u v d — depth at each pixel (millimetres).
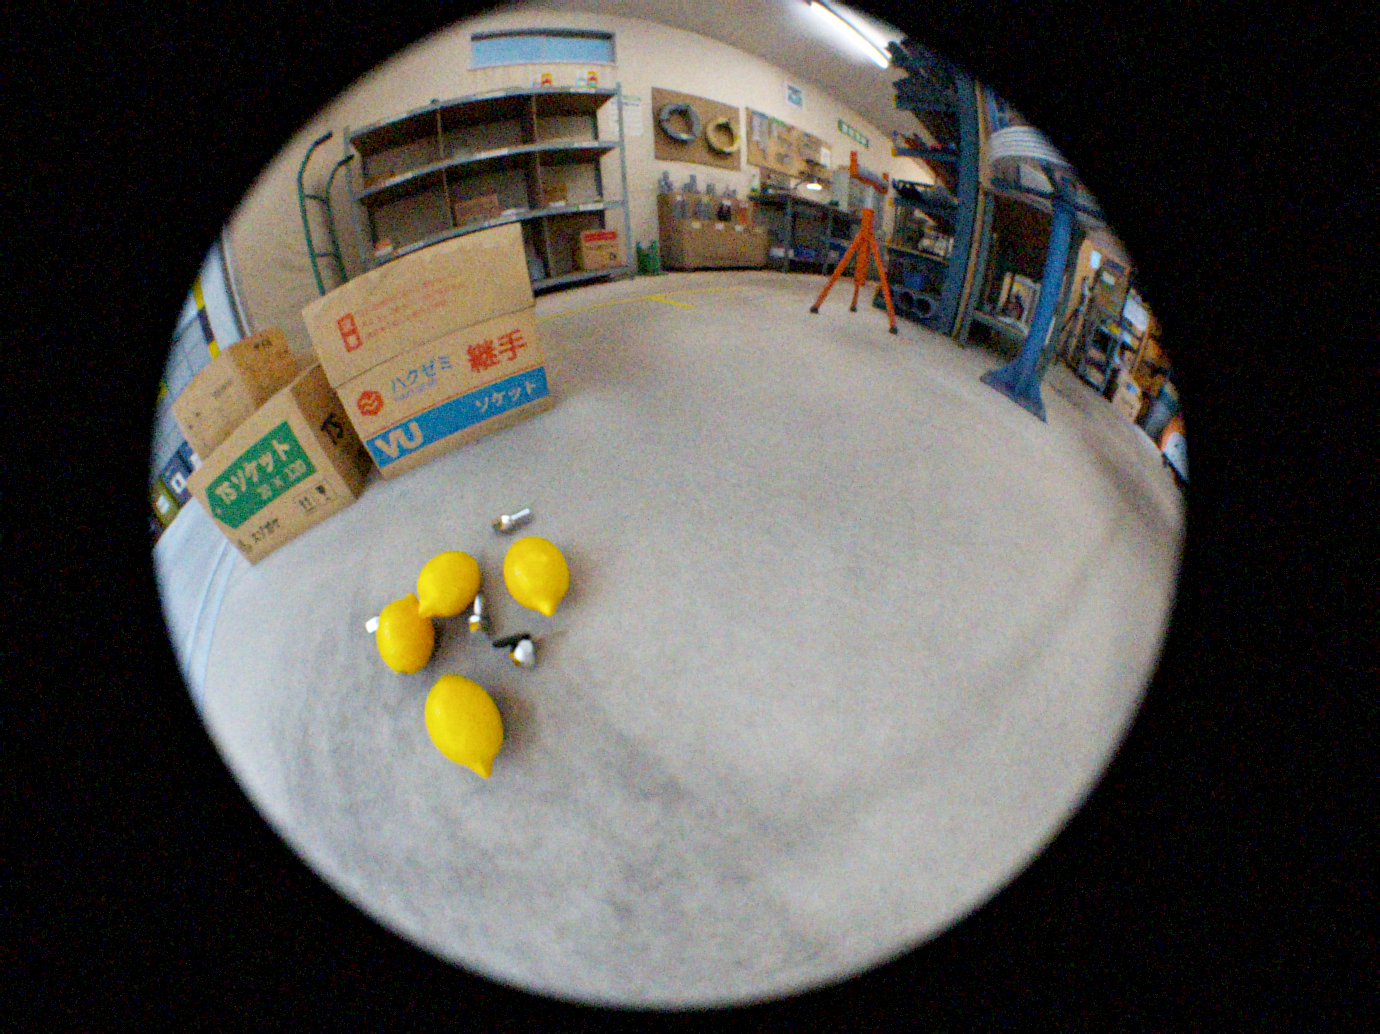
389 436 405
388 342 327
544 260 1796
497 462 455
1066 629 176
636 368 686
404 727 180
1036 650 179
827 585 287
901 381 658
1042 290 431
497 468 444
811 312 1170
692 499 382
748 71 1265
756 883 107
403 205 1126
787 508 365
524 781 167
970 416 546
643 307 1211
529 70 788
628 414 534
